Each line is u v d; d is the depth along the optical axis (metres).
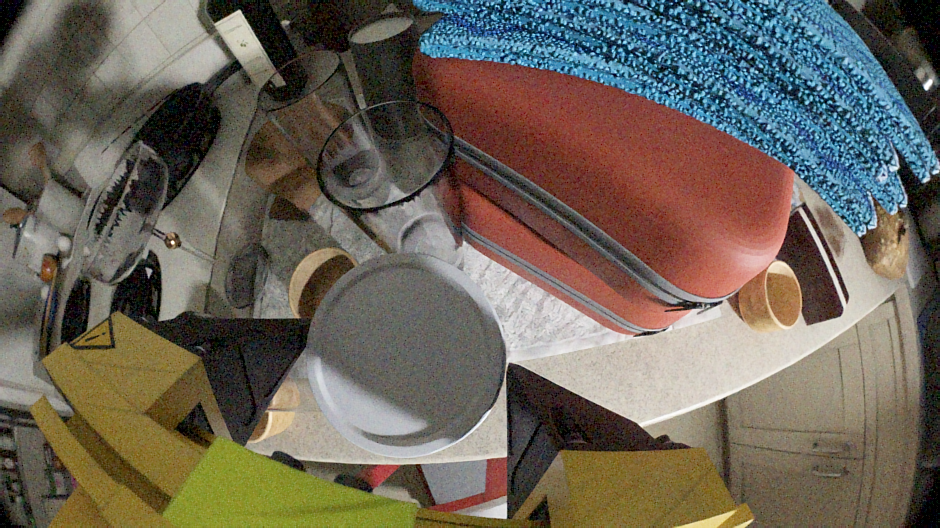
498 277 0.241
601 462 0.051
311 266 0.224
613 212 0.095
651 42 0.068
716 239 0.072
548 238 0.149
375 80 0.226
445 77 0.106
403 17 0.213
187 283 0.276
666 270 0.093
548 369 0.219
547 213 0.125
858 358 0.298
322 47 0.402
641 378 0.209
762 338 0.202
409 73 0.228
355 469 1.003
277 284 0.257
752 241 0.067
